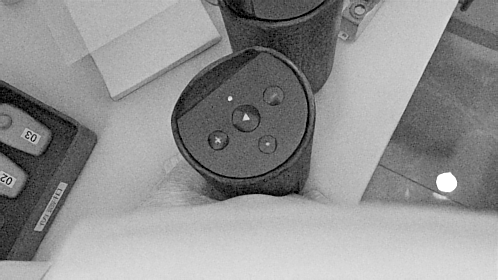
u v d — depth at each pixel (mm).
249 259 63
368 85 447
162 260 65
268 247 64
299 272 62
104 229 72
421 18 451
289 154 287
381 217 69
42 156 477
